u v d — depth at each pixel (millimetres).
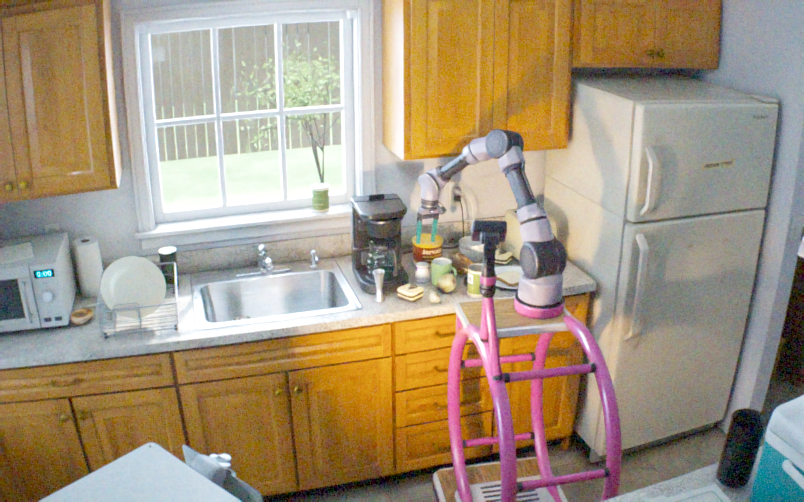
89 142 2485
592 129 2982
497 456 3341
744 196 2928
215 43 2891
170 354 2589
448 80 2832
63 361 2420
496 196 3447
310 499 3069
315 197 3166
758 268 3135
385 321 2765
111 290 2557
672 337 3065
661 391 3164
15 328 2518
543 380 3138
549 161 3384
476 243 3295
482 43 2819
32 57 2307
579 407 3341
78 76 2394
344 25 3027
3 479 2515
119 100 2770
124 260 2546
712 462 3226
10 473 2522
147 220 2961
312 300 3155
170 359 2596
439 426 3049
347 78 3113
